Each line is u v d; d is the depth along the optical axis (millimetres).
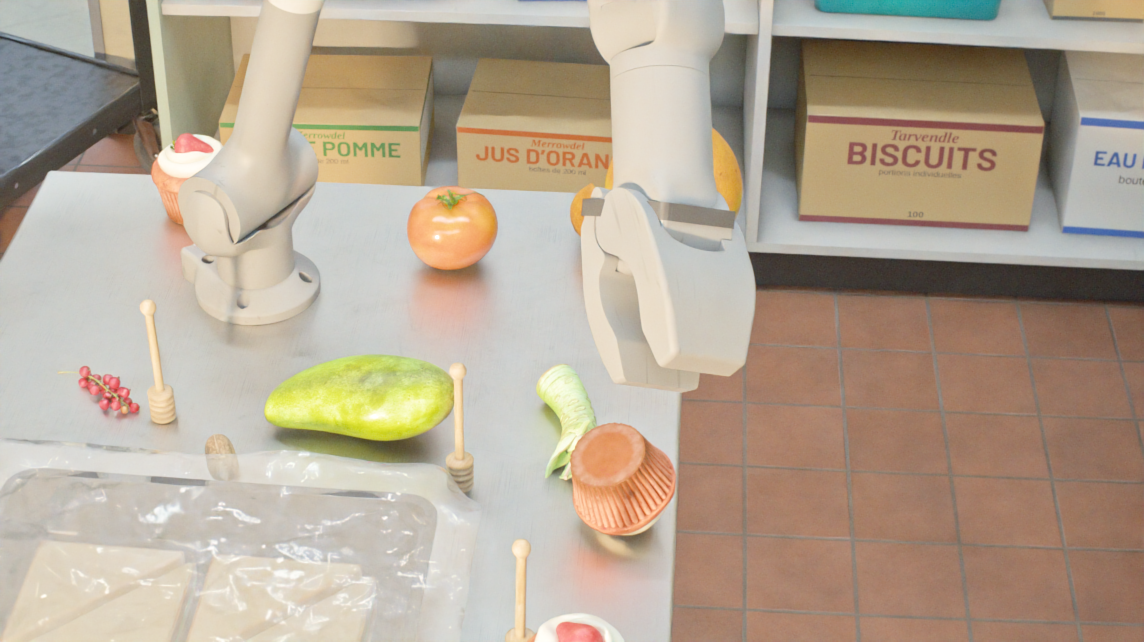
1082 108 3026
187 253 1683
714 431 2925
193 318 1649
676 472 1461
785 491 2803
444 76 3558
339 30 3536
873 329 3125
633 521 1371
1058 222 3153
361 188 1814
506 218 1762
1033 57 3370
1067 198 3089
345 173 3266
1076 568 2632
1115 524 2703
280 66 1511
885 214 3153
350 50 3555
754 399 2986
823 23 2937
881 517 2745
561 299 1654
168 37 3122
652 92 1255
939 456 2851
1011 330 3107
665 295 1196
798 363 3057
